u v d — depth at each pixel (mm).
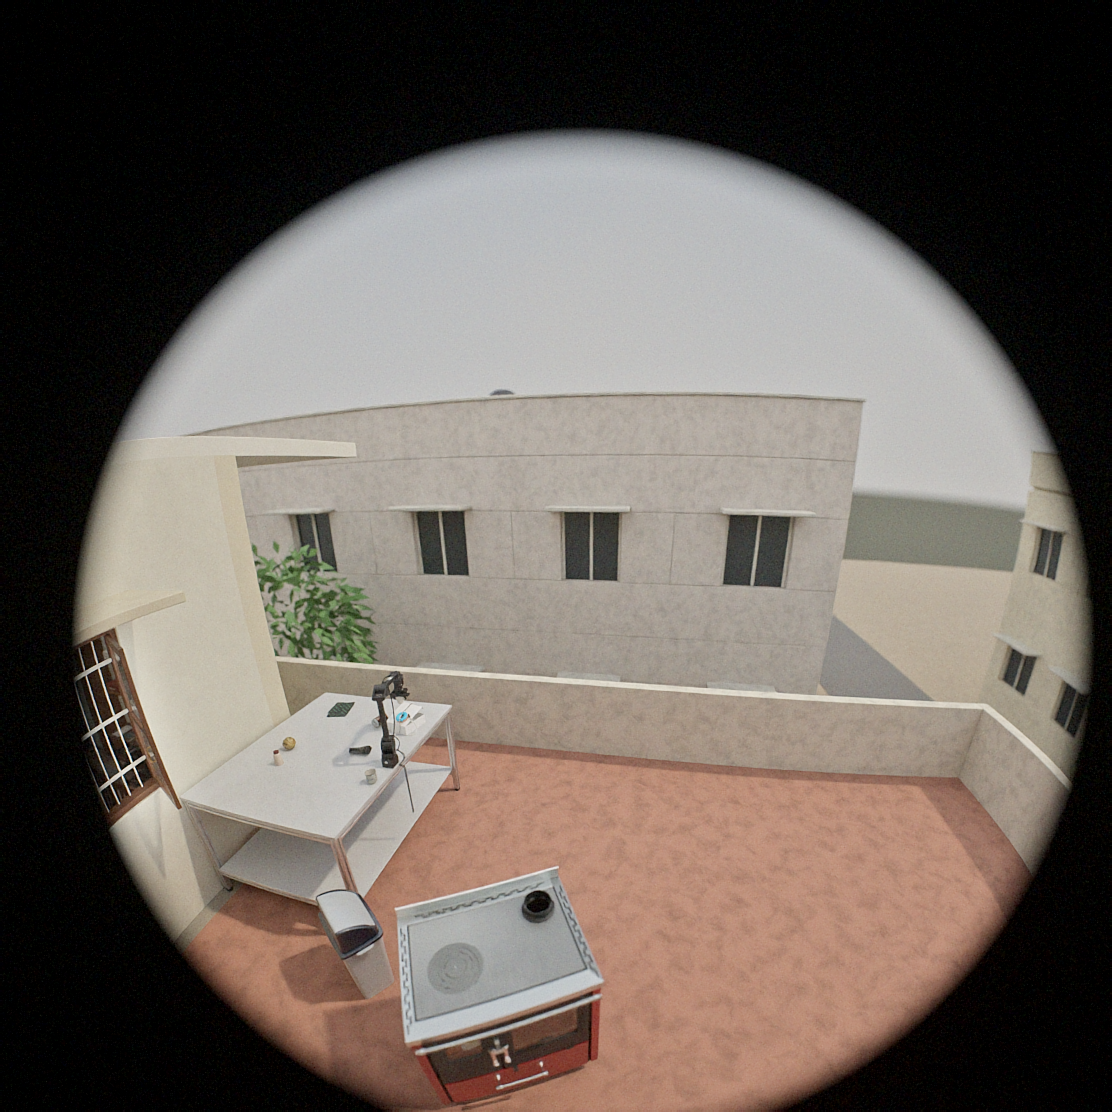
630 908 2939
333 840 2368
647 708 4387
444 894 3023
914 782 4085
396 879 3125
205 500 2711
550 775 4324
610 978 2470
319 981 2338
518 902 2055
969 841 3286
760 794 4037
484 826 3674
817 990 2315
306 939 2598
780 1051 2003
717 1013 2245
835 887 3017
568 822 3728
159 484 2350
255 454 3086
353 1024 2120
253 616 3215
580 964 1762
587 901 2995
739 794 4045
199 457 2616
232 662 3041
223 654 2959
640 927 2798
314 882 2781
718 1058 2007
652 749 4541
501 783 4206
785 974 2435
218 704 2926
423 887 3071
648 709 4389
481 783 4204
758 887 3067
